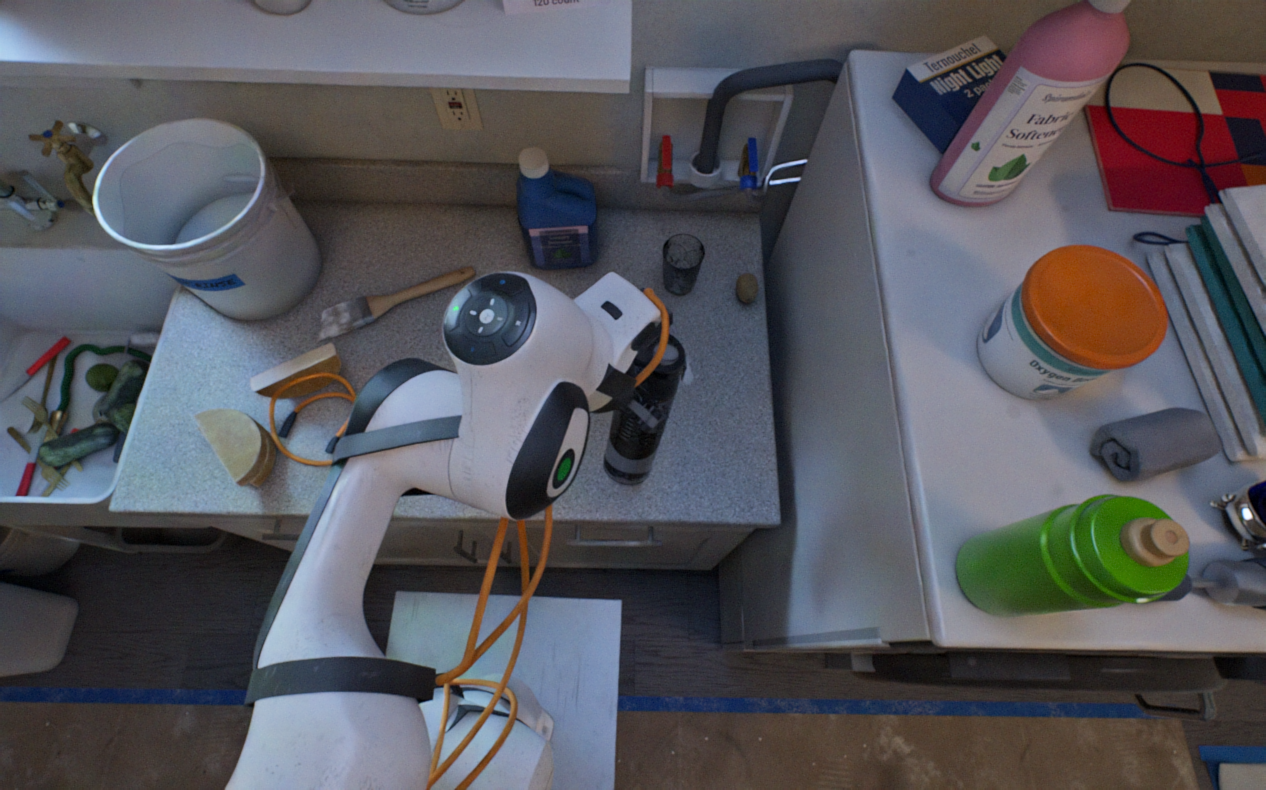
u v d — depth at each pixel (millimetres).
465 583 1863
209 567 1864
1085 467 634
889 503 683
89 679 1748
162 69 650
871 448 737
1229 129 800
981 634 574
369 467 486
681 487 1051
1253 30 905
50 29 660
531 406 456
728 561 1710
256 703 402
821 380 931
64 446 1346
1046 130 639
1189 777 1718
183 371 1108
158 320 1466
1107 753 1735
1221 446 592
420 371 507
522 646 1091
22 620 1626
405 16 679
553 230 1082
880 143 783
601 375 542
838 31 916
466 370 439
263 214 988
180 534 1893
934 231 736
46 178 1229
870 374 745
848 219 831
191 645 1786
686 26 912
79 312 1439
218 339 1132
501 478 454
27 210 1208
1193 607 587
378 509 496
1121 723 1763
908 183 761
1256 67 845
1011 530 522
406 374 502
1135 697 1065
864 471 757
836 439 859
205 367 1111
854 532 785
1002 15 889
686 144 1114
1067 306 577
